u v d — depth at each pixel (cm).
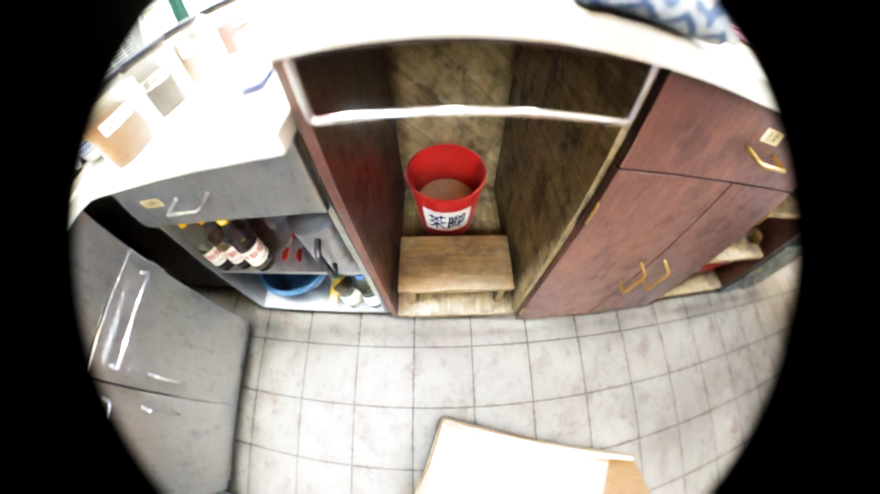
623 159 29.0
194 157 24.1
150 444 35.3
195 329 59.0
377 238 61.2
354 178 44.4
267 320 94.4
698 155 26.4
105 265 33.1
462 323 93.2
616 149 29.9
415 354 88.1
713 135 23.3
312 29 15.6
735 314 83.9
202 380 58.2
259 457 67.9
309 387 82.0
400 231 97.1
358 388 82.3
